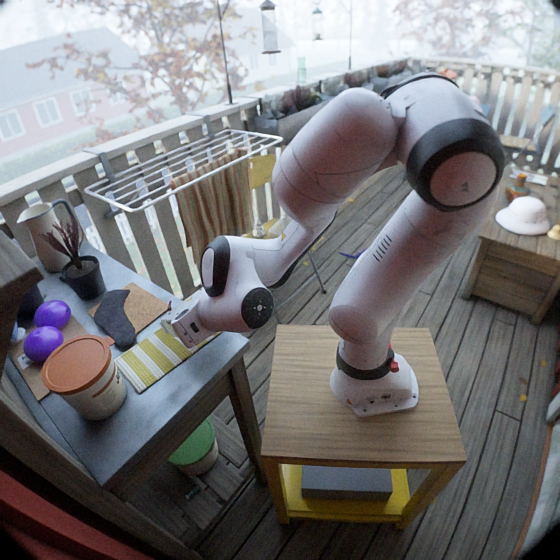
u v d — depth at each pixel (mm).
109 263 1053
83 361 586
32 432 401
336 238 2613
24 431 391
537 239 1664
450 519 1095
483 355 1657
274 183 451
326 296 2097
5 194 1001
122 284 962
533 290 1692
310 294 2122
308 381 868
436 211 441
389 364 747
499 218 1794
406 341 946
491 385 1515
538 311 1724
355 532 1102
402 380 766
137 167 1352
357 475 1047
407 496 1070
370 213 2887
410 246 490
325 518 1042
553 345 1649
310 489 1029
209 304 604
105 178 1314
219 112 1621
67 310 829
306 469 1077
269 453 727
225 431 1213
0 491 262
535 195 2043
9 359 754
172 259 1725
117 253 1453
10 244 384
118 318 820
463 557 982
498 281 1799
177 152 1530
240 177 1421
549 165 3090
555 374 1483
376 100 364
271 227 1771
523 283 1711
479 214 428
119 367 716
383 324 557
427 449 702
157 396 663
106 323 809
